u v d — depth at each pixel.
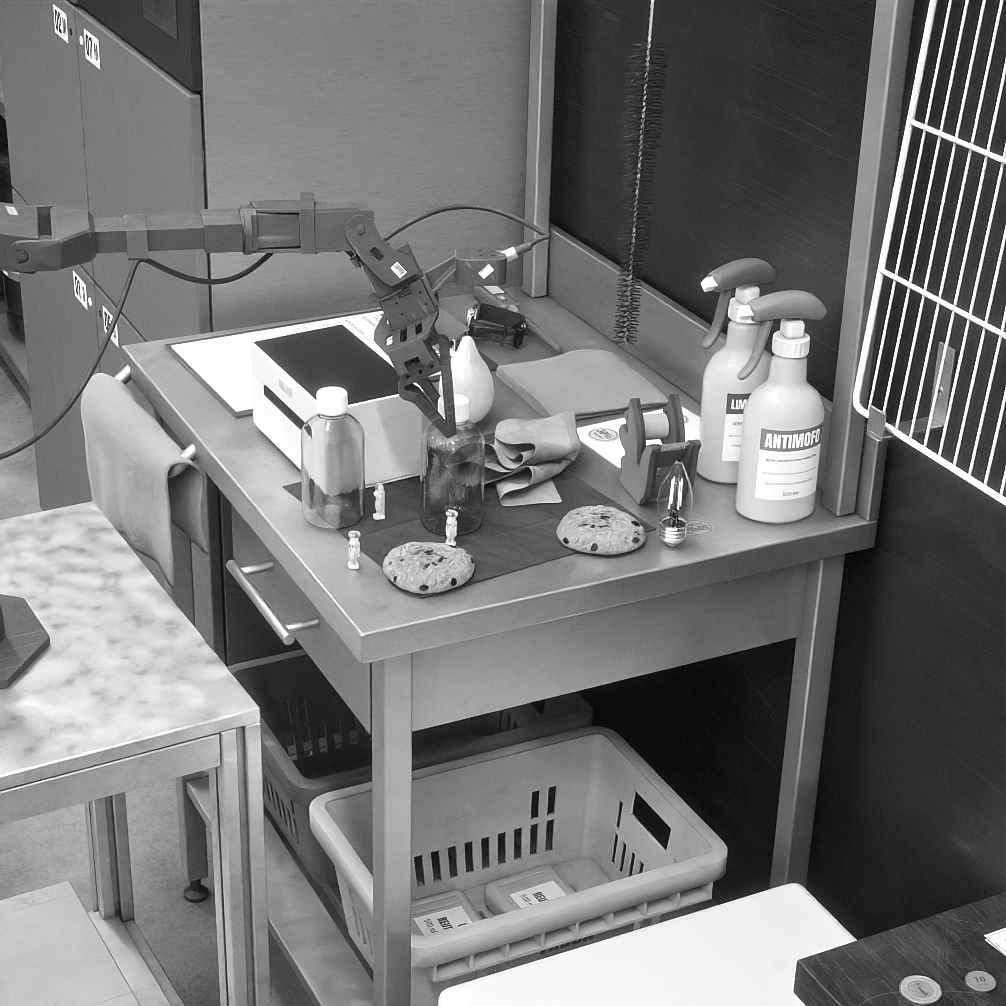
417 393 1.813
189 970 2.531
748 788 2.302
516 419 2.094
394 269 1.792
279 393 2.019
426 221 2.479
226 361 2.273
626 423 2.148
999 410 1.768
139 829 2.800
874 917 2.106
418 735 2.642
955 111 1.748
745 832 2.328
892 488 1.937
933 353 1.840
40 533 2.116
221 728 1.804
